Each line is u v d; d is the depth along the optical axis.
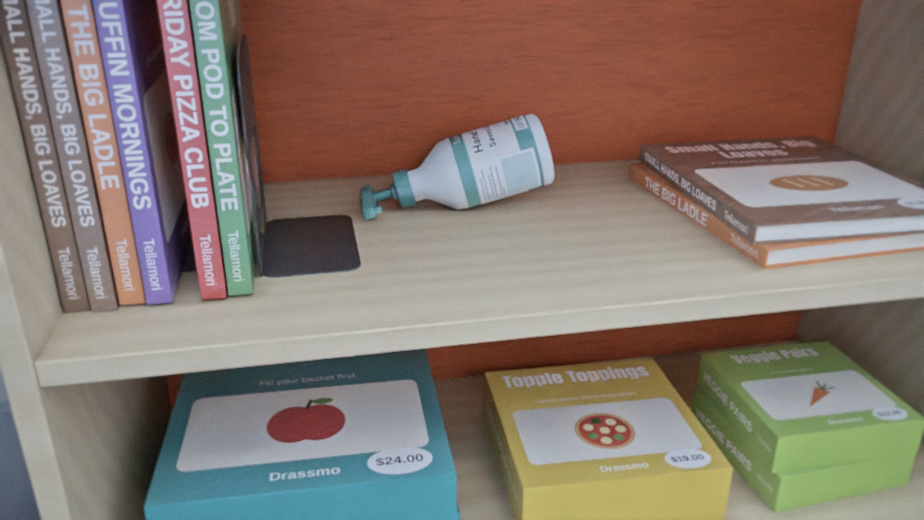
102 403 0.609
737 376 0.786
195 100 0.490
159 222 0.516
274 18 0.737
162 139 0.551
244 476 0.617
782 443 0.697
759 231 0.593
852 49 0.868
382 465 0.629
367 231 0.669
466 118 0.812
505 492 0.746
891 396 0.752
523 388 0.804
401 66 0.777
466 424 0.847
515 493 0.699
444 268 0.597
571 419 0.753
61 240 0.510
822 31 0.852
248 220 0.562
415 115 0.800
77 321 0.520
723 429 0.786
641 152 0.796
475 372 0.936
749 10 0.826
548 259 0.612
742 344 1.000
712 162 0.738
